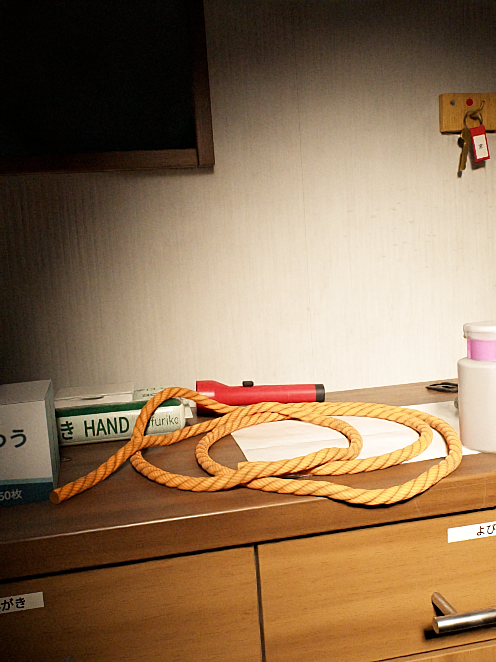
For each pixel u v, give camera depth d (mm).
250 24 816
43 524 480
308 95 839
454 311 907
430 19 860
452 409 730
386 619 531
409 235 884
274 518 491
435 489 514
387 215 875
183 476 530
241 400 789
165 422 690
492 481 523
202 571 497
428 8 858
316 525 498
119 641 490
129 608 489
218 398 778
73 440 679
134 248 816
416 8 855
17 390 569
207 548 484
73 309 809
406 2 852
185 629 499
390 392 841
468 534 537
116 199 806
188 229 826
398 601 531
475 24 872
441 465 515
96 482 553
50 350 809
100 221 805
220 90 817
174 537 478
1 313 793
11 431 518
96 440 684
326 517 499
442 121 866
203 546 483
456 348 913
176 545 479
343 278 872
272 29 822
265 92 828
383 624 531
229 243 838
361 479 528
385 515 508
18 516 499
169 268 827
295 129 840
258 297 852
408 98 865
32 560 460
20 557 458
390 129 864
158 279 825
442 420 644
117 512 493
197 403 774
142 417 661
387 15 848
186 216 824
